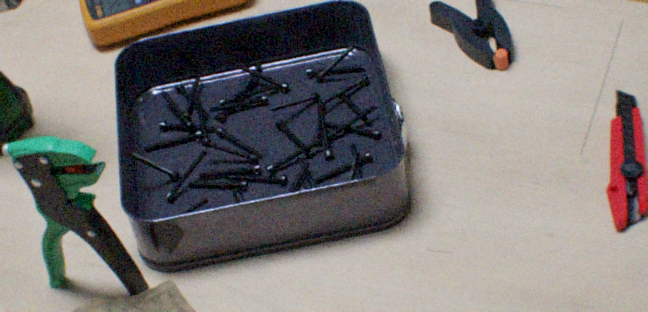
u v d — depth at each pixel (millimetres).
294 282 1195
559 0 1402
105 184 1312
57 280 1220
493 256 1182
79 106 1395
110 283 1224
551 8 1395
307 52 1385
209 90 1378
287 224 1203
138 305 1190
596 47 1345
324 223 1208
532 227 1198
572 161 1245
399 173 1195
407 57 1374
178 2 1436
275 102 1351
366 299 1171
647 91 1293
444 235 1207
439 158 1272
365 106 1329
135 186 1288
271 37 1368
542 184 1231
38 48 1471
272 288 1194
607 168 1233
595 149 1251
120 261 1175
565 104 1297
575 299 1137
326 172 1276
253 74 1362
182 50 1364
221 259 1219
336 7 1353
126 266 1182
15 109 1353
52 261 1204
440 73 1351
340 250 1213
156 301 1194
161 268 1221
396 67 1366
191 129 1333
